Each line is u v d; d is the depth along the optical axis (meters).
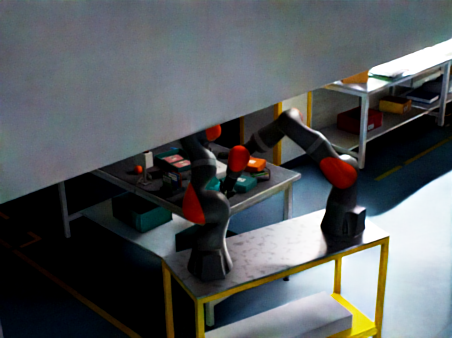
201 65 1.040
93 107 0.912
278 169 4.534
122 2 0.900
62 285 4.784
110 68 0.915
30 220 5.722
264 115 6.368
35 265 5.043
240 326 3.900
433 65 6.965
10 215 5.817
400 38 1.460
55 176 0.897
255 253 3.621
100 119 0.926
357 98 7.557
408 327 4.258
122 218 5.188
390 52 1.445
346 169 3.630
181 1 0.975
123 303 4.565
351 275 4.828
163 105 1.005
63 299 4.624
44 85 0.848
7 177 0.845
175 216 5.285
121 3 0.899
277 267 3.486
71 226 5.607
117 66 0.923
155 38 0.959
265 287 4.709
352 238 3.749
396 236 5.337
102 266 5.012
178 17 0.980
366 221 3.931
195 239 3.403
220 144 7.276
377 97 7.873
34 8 0.809
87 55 0.882
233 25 1.068
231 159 3.882
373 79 6.501
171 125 1.028
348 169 3.635
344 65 1.330
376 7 1.357
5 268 5.014
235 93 1.116
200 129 1.078
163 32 0.966
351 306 4.226
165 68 0.988
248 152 3.880
